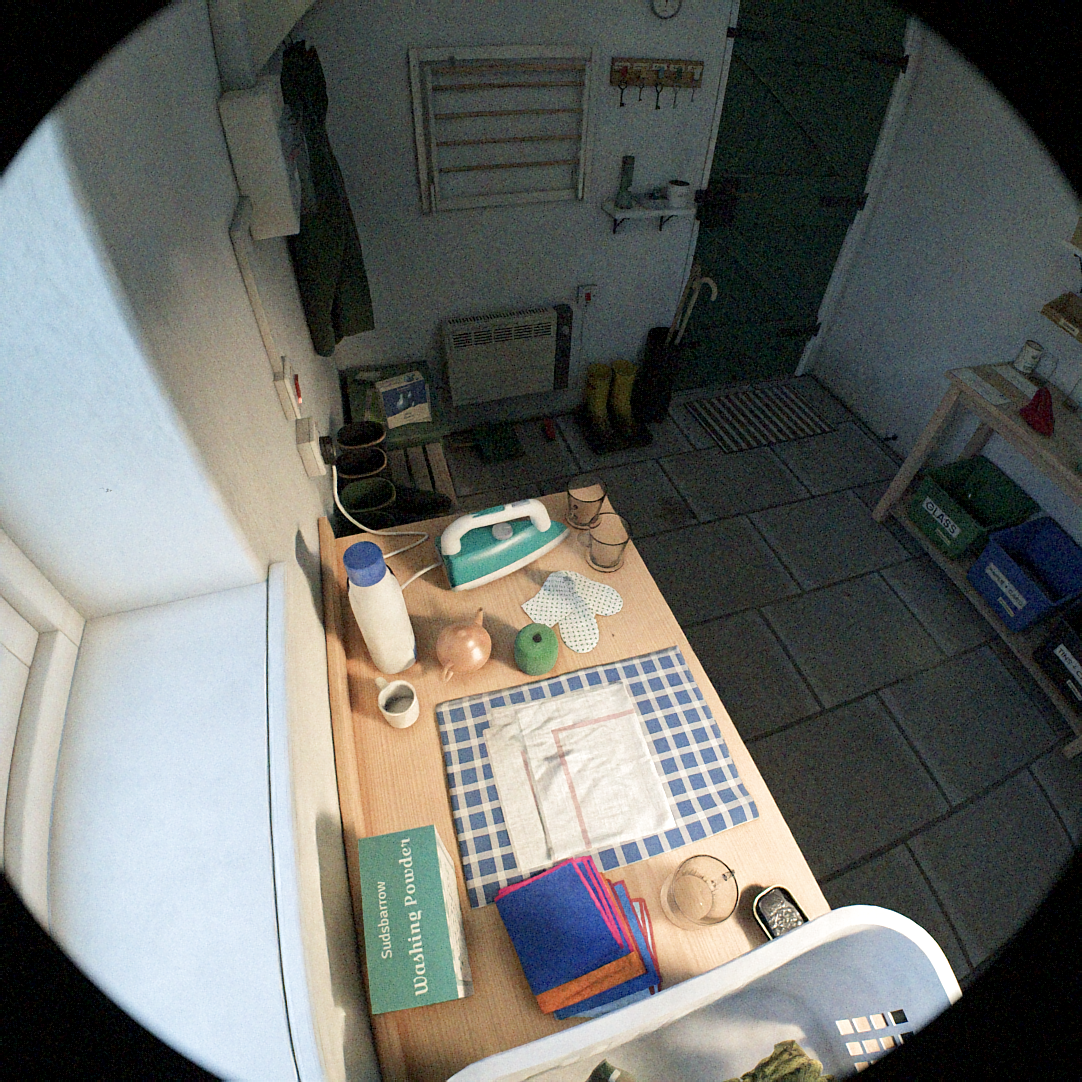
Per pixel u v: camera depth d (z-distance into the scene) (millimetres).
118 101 385
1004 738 1748
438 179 1901
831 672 1940
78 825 444
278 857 444
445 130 1838
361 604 820
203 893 419
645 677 945
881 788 1653
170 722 520
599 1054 588
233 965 384
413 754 851
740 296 2756
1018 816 1558
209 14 726
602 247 2336
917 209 2318
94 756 490
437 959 497
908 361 2593
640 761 841
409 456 2057
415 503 1786
